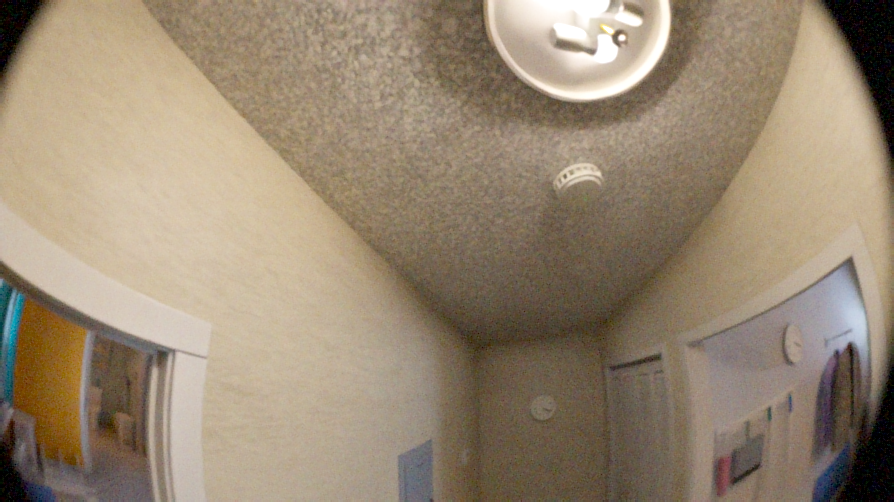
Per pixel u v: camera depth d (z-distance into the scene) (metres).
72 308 0.108
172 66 0.230
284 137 0.480
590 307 1.697
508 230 0.828
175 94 0.254
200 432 0.246
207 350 0.304
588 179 0.545
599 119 0.438
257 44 0.287
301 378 0.505
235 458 0.293
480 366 2.701
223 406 0.311
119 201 0.189
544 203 0.702
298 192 0.586
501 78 0.387
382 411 0.792
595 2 0.195
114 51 0.108
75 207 0.119
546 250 0.946
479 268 1.079
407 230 0.825
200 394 0.270
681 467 0.696
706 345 0.892
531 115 0.454
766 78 0.170
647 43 0.257
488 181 0.631
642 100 0.372
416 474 0.887
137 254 0.219
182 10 0.170
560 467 1.978
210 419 0.280
